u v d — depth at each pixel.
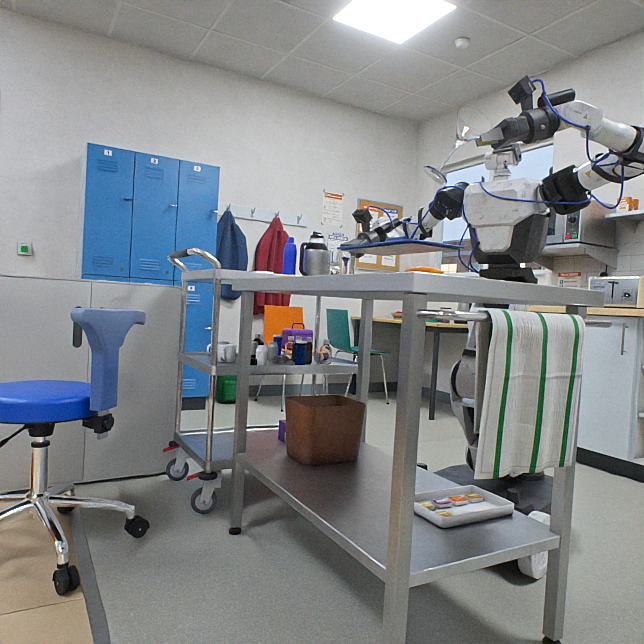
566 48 3.655
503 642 1.335
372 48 3.812
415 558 1.142
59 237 3.788
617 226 3.469
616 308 2.816
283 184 4.615
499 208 1.875
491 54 3.792
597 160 1.512
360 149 4.979
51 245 3.766
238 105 4.379
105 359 1.571
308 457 1.747
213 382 1.967
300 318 4.574
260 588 1.521
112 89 3.905
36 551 1.661
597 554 1.870
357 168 4.975
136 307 2.330
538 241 1.950
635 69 3.403
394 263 5.227
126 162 3.545
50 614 1.343
